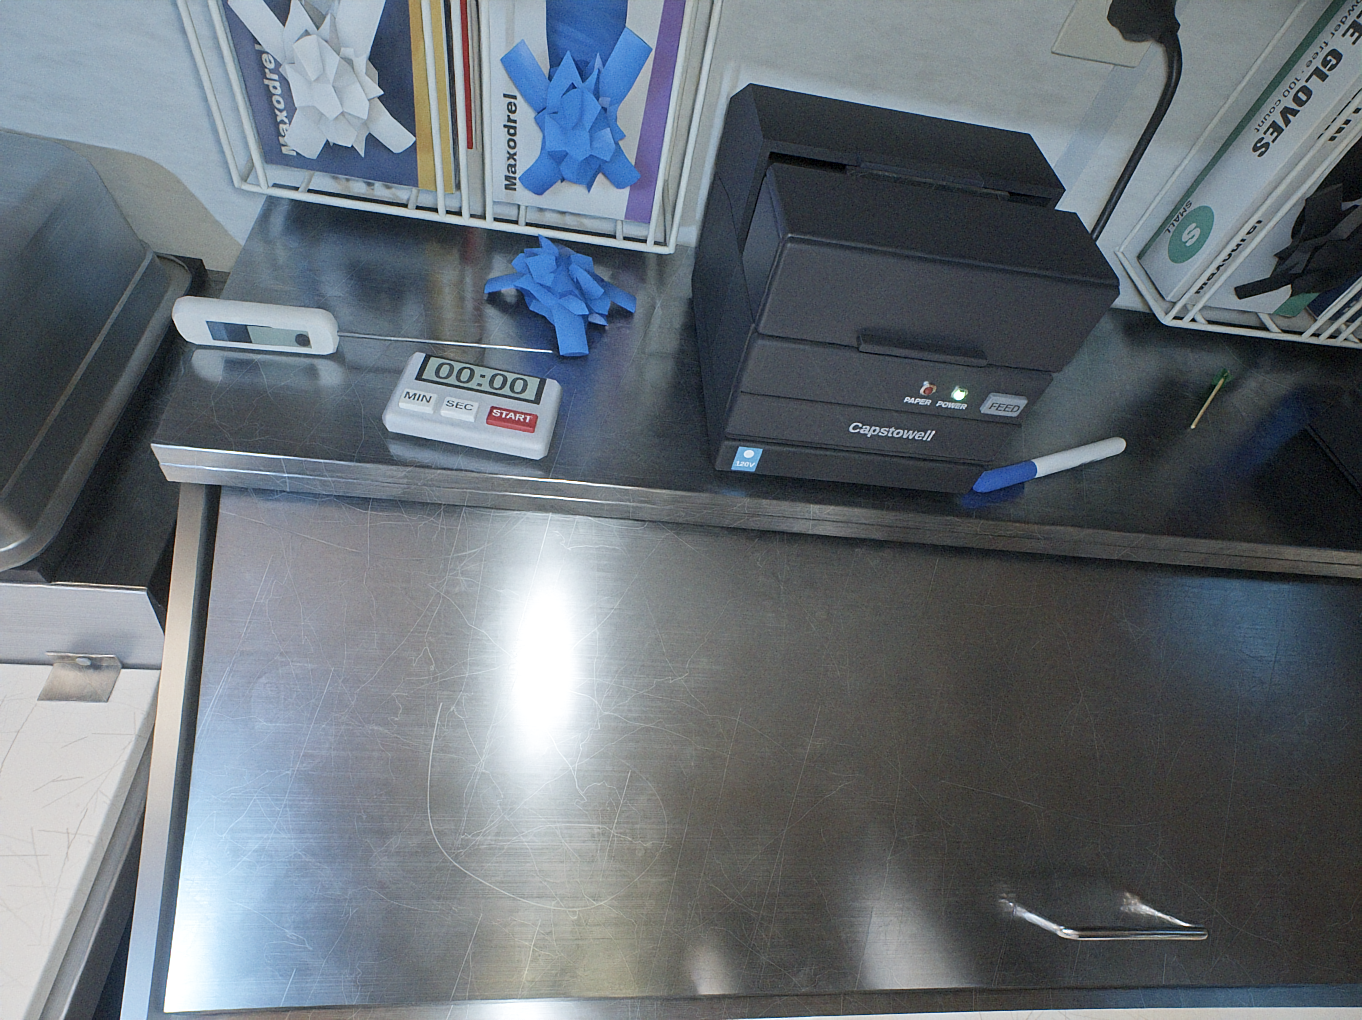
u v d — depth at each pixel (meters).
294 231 0.501
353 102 0.432
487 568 0.451
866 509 0.451
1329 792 0.542
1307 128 0.518
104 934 0.442
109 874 0.452
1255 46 0.543
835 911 0.471
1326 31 0.512
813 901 0.469
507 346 0.455
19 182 0.477
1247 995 0.536
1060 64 0.543
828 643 0.485
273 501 0.433
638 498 0.433
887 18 0.515
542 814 0.444
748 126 0.397
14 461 0.443
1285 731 0.541
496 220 0.551
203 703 0.417
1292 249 0.565
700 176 0.595
